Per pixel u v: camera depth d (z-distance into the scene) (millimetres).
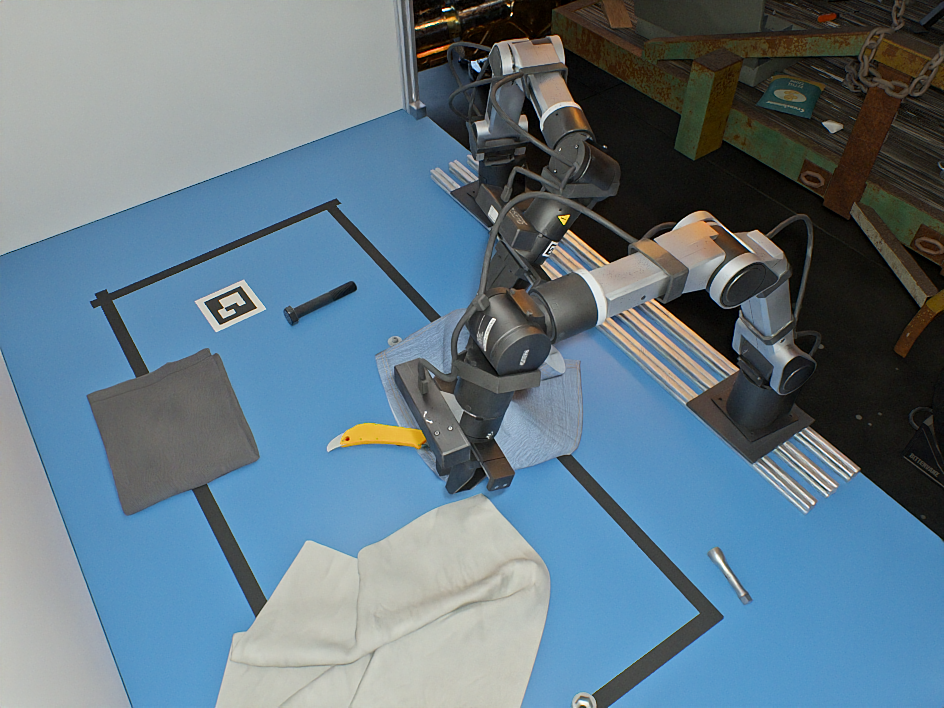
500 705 884
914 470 1957
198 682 910
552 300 720
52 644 707
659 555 1006
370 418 1165
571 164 918
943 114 2145
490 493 1073
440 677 906
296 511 1061
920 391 2126
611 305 746
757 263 770
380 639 894
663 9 2323
